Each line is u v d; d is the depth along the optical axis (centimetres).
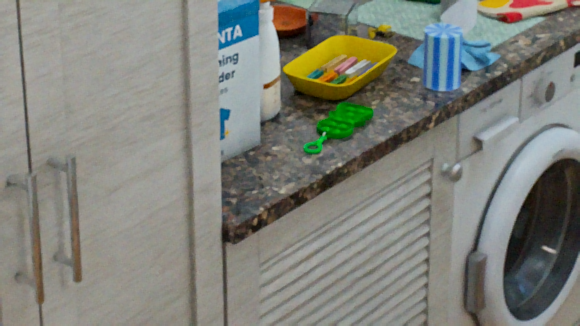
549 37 250.0
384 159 214.8
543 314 272.8
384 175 215.9
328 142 209.1
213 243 185.2
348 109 218.9
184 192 179.1
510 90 248.2
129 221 171.9
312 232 204.4
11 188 153.7
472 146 241.8
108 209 168.3
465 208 246.0
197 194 180.1
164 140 173.6
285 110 220.5
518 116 254.0
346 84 220.5
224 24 195.9
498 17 257.7
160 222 176.7
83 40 158.2
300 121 216.4
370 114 216.8
